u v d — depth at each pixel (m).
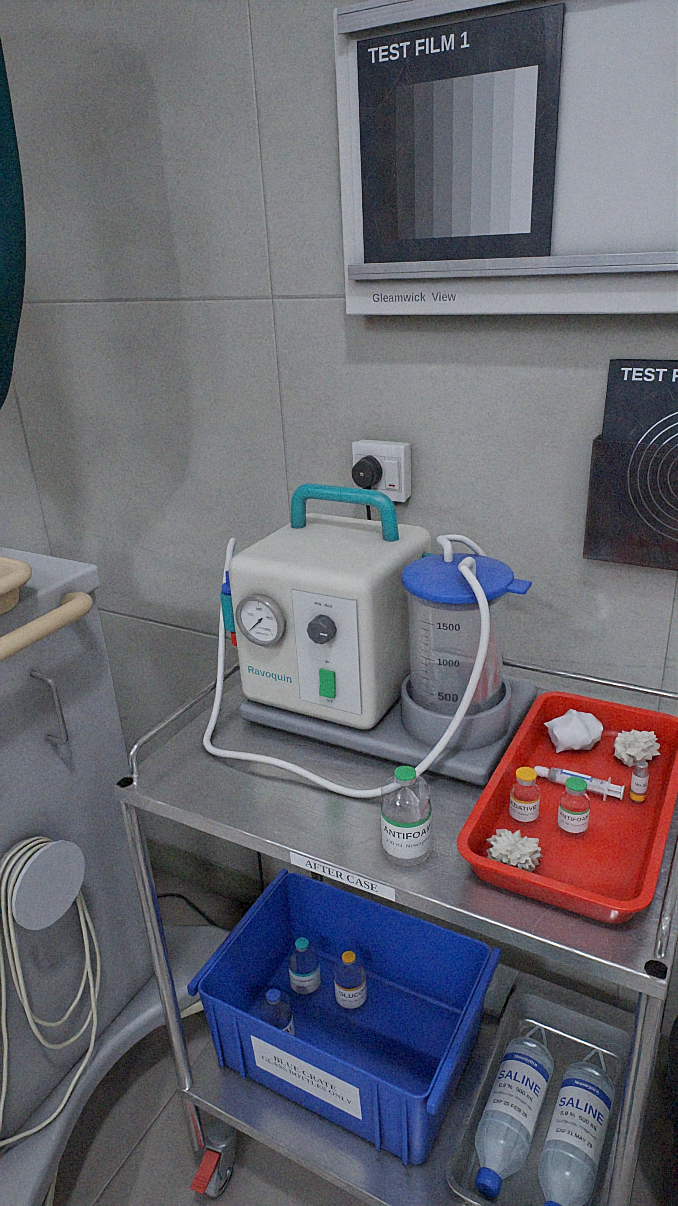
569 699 0.976
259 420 1.247
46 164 1.252
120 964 1.274
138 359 1.317
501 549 1.133
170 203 1.172
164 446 1.364
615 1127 1.025
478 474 1.105
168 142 1.134
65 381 1.417
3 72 0.862
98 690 1.129
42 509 1.586
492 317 1.011
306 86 1.010
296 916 1.344
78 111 1.186
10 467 1.583
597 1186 0.995
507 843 0.758
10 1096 1.103
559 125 0.848
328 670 0.921
